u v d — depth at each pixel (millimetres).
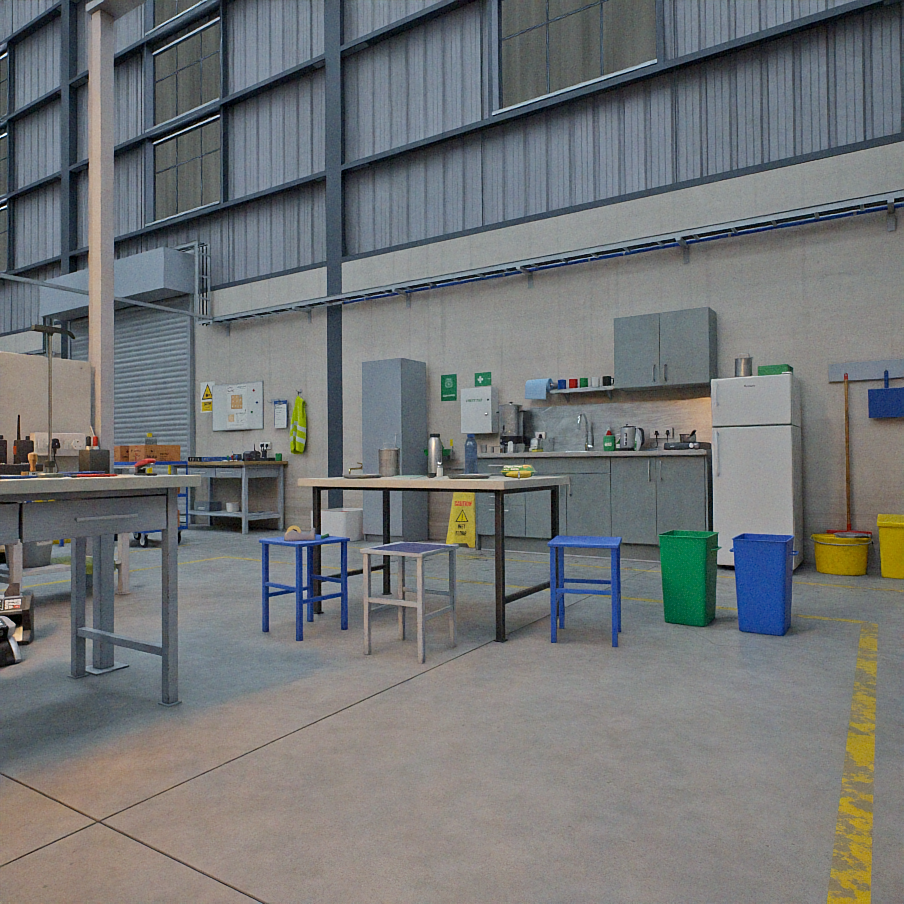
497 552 3199
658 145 6326
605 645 3109
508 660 2890
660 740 2054
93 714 2311
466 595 4293
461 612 3813
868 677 2622
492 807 1667
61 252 11537
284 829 1576
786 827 1564
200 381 9539
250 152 9325
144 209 10401
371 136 8174
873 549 5210
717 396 5202
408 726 2181
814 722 2183
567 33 6828
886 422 5173
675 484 5462
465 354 7198
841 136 5526
